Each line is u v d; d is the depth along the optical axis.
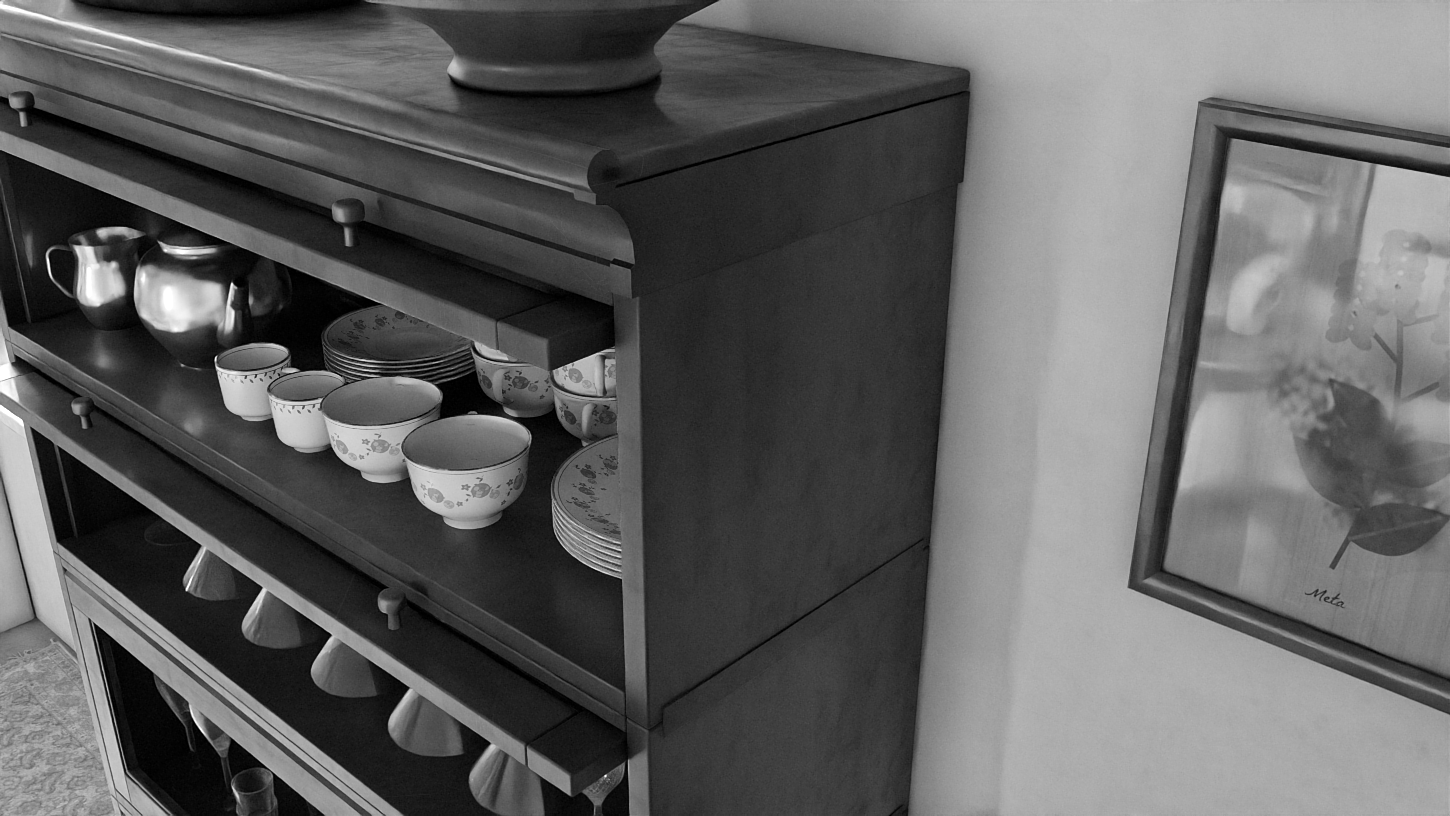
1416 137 0.690
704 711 0.847
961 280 0.928
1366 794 0.840
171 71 0.881
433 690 0.883
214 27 0.993
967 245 0.916
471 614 0.905
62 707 2.933
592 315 0.718
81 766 2.758
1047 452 0.924
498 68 0.778
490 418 1.024
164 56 0.884
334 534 1.003
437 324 0.749
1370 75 0.711
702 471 0.776
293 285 1.461
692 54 0.899
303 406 1.068
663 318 0.714
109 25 1.003
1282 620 0.829
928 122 0.843
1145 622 0.913
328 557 1.021
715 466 0.784
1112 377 0.872
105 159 1.008
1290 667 0.850
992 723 1.034
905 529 0.974
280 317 1.260
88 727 2.873
